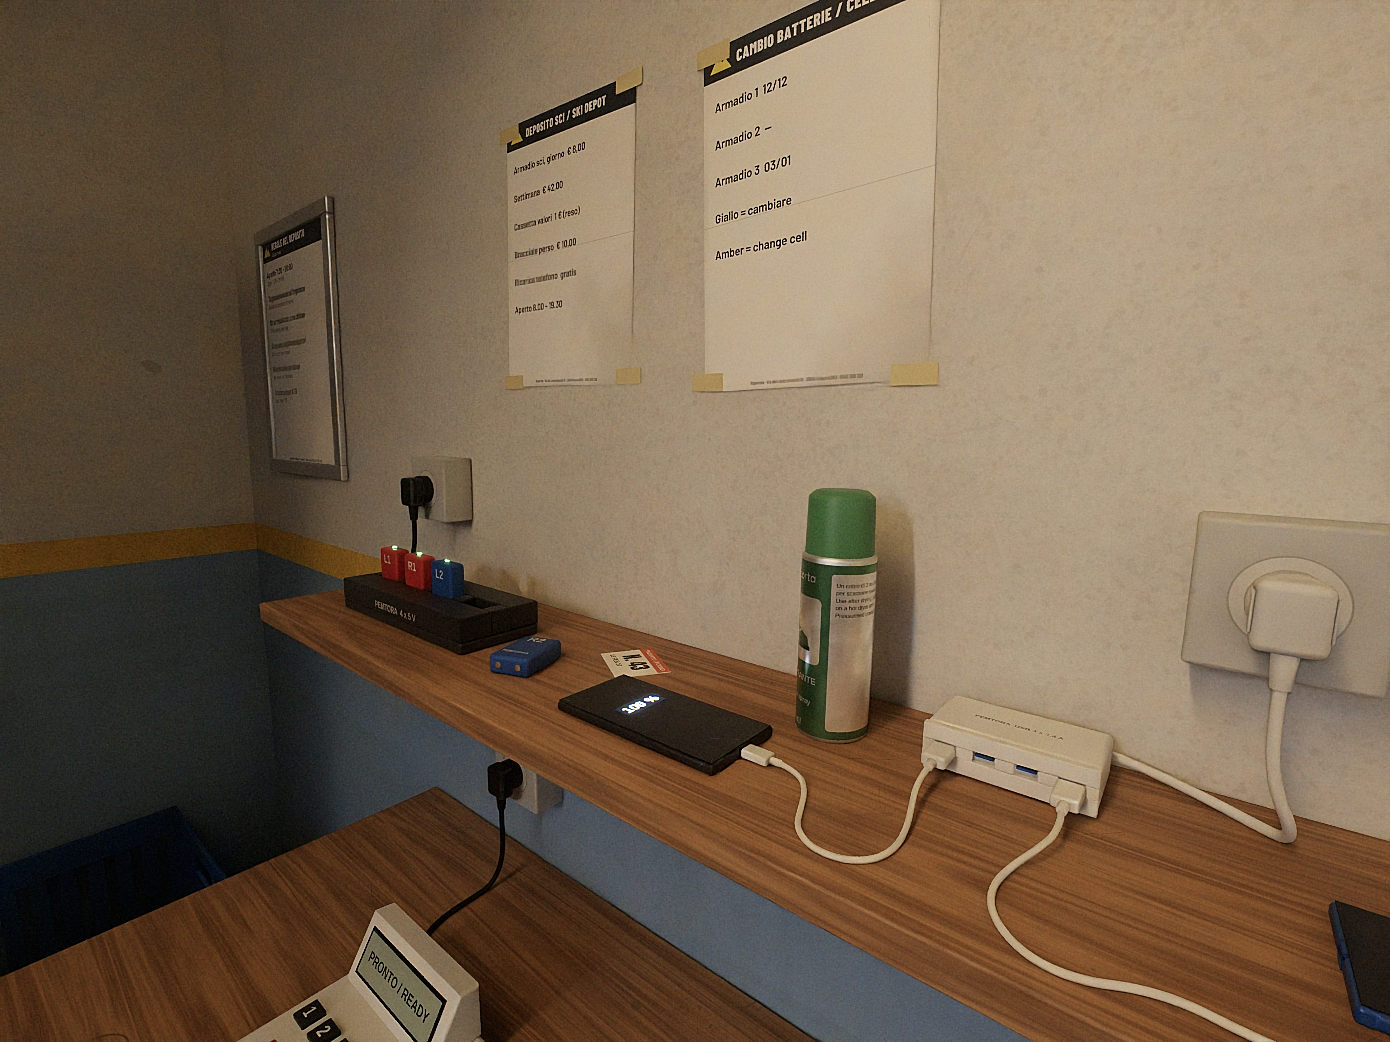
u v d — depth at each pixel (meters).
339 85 0.988
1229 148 0.355
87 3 1.127
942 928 0.278
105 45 1.152
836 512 0.424
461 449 0.871
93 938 0.690
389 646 0.624
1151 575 0.399
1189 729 0.394
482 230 0.794
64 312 1.150
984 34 0.426
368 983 0.593
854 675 0.437
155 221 1.237
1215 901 0.295
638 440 0.663
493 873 0.813
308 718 1.338
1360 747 0.346
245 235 1.295
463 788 0.961
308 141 1.074
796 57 0.511
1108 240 0.396
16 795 1.160
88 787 1.240
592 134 0.659
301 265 1.123
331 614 0.725
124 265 1.208
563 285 0.709
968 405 0.458
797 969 0.603
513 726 0.462
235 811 1.447
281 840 1.530
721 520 0.606
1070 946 0.268
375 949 0.605
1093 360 0.407
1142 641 0.406
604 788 0.394
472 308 0.823
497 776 0.763
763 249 0.548
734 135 0.554
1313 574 0.321
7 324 1.095
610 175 0.649
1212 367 0.370
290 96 1.102
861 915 0.290
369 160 0.952
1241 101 0.350
